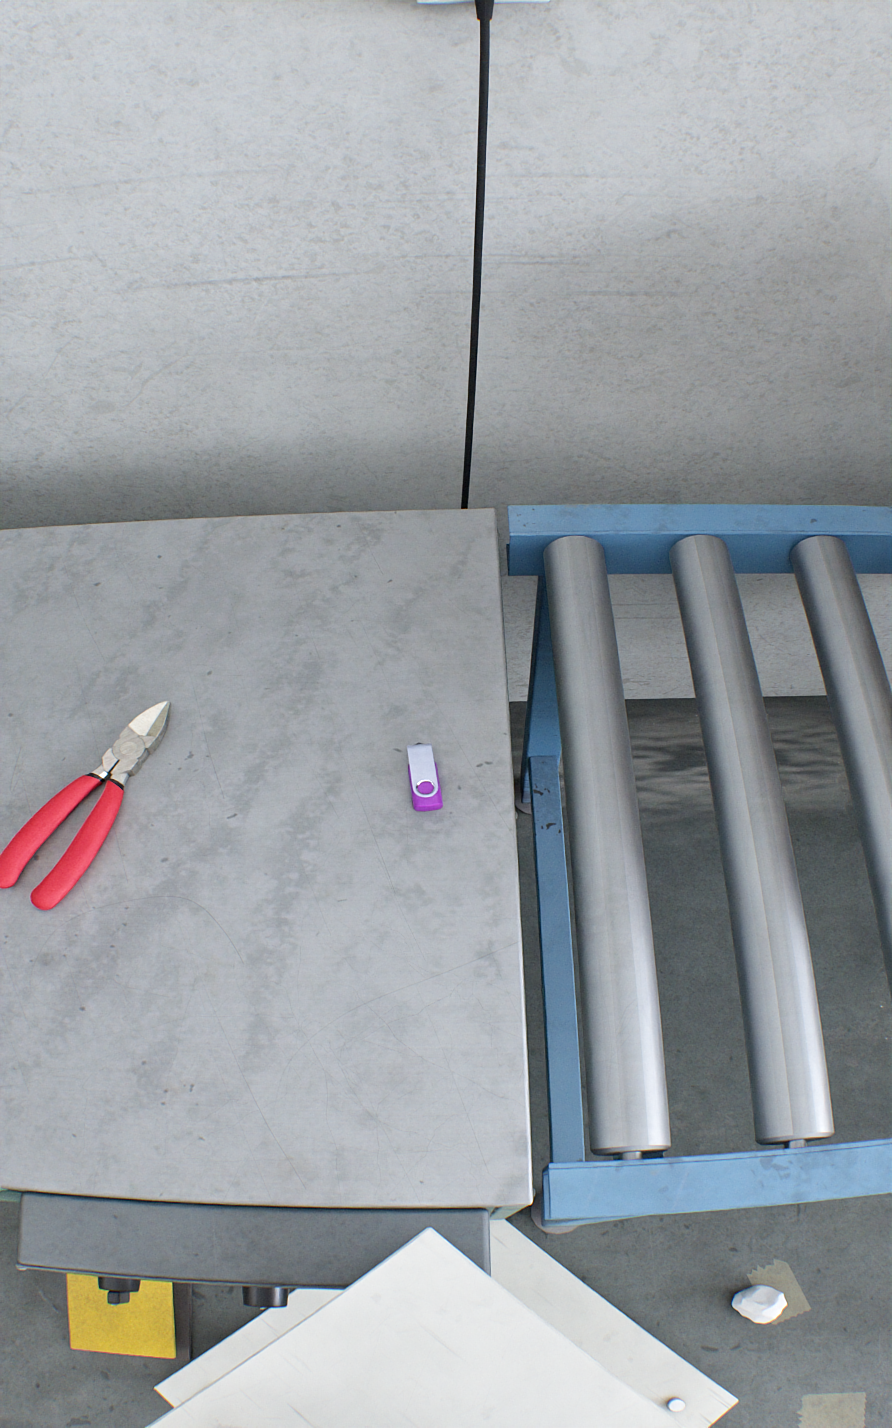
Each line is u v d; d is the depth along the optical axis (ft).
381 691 2.684
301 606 2.841
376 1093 2.131
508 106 2.324
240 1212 2.077
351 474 3.610
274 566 2.923
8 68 2.133
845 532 2.980
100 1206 2.080
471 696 2.668
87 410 3.283
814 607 2.853
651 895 4.478
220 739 2.619
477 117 2.356
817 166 2.448
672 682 4.891
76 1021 2.226
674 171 2.495
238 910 2.369
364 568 2.908
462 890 2.383
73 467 3.528
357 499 3.730
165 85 2.229
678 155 2.447
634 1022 2.202
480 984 2.260
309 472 3.596
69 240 2.660
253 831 2.478
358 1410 1.742
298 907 2.370
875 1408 3.216
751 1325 3.450
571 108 2.326
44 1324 3.493
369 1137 2.079
